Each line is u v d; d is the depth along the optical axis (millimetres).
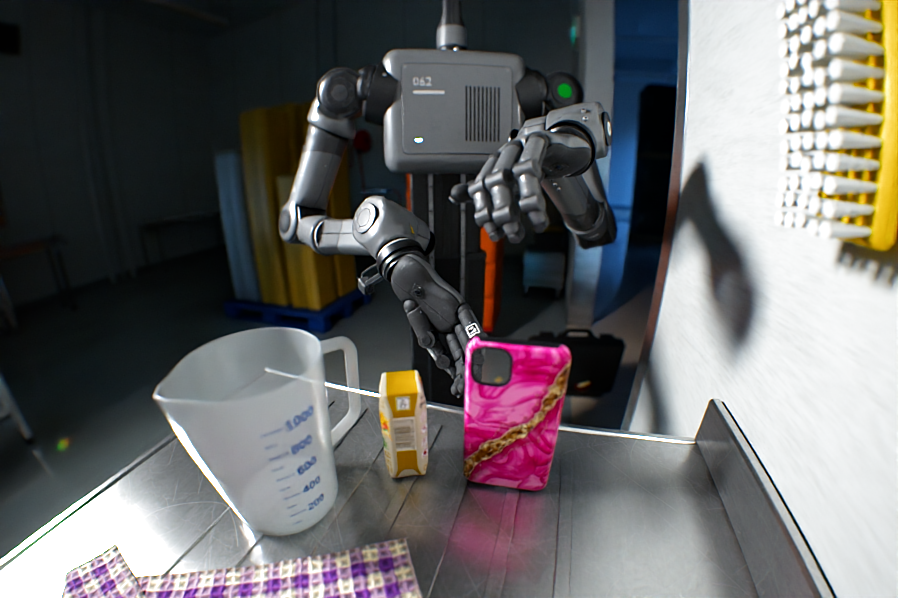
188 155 5374
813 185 139
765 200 268
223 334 2651
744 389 283
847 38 96
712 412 313
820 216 162
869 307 146
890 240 115
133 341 2474
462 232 883
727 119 334
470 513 280
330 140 640
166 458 317
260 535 246
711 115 375
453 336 428
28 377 1815
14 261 3000
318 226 651
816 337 193
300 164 665
